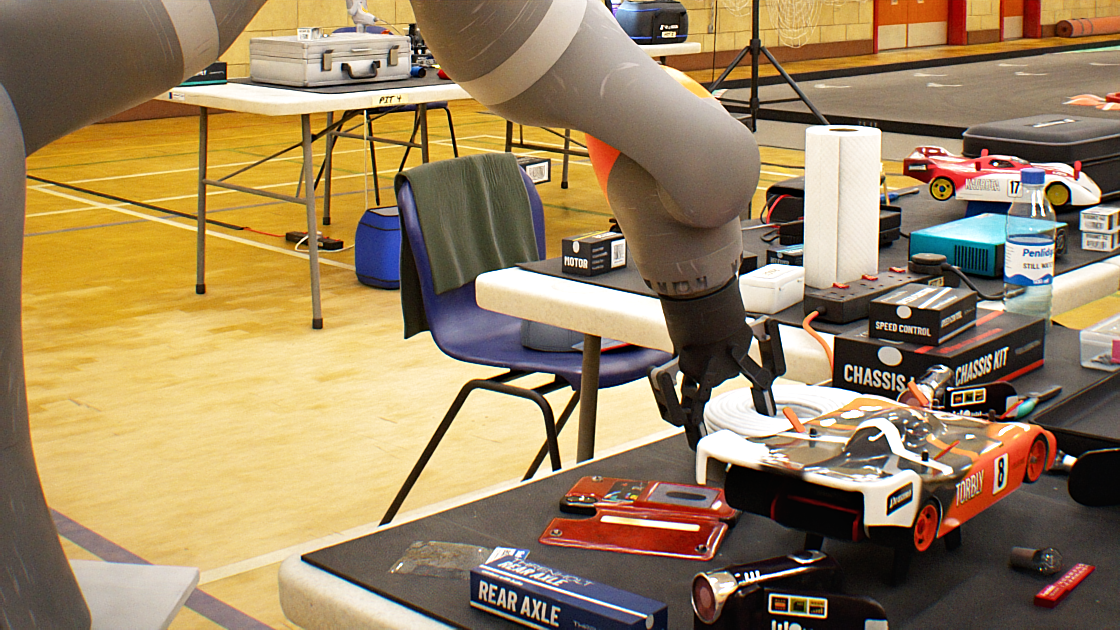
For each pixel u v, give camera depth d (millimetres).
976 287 2344
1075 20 19611
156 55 1158
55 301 5420
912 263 2298
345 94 5155
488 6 1312
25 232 6658
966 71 14640
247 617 2897
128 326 5101
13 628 1054
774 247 2661
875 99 12184
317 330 5102
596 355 2528
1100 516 1391
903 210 3009
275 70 5399
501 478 3714
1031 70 14751
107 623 1159
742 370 1553
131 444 3904
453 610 1211
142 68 1159
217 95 5134
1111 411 1690
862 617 1105
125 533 3303
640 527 1371
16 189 1062
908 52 17012
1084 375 1858
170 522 3379
